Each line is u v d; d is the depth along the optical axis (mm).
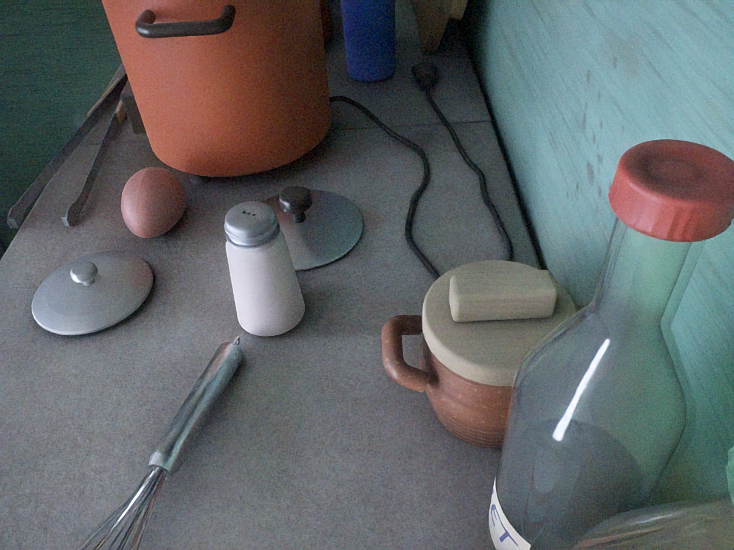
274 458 429
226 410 460
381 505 400
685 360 312
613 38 381
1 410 470
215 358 469
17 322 538
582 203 455
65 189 684
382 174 673
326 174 679
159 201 580
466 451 425
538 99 559
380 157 698
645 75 339
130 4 537
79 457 437
